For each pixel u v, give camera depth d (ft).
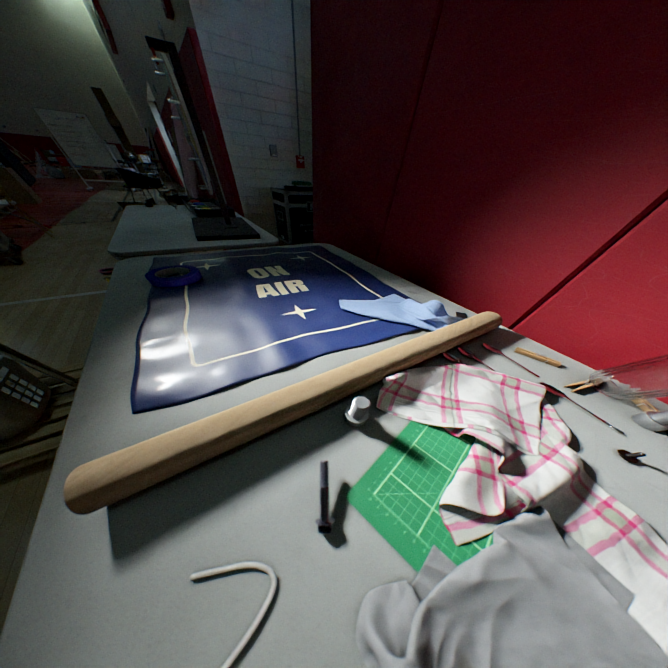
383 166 2.232
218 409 0.925
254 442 0.824
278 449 0.809
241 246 2.903
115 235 2.819
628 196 1.119
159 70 10.203
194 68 5.646
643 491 0.774
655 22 0.897
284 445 0.822
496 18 1.233
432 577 0.566
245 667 0.454
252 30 5.371
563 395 1.095
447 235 1.980
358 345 1.323
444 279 2.191
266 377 1.082
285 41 5.730
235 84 5.878
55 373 2.339
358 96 2.138
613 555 0.618
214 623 0.495
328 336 1.377
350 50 2.012
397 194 2.232
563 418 1.000
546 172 1.319
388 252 2.673
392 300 1.820
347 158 2.590
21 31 43.478
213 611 0.508
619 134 1.068
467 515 0.674
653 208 1.095
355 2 1.807
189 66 5.904
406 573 0.577
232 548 0.593
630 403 1.098
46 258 7.109
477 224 1.743
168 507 0.654
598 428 0.969
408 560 0.591
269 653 0.469
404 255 2.487
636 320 1.268
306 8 5.498
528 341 1.482
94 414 0.872
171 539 0.600
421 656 0.429
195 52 5.234
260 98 6.282
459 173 1.699
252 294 1.745
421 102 1.712
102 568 0.550
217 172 8.297
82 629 0.478
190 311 1.507
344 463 0.785
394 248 2.567
